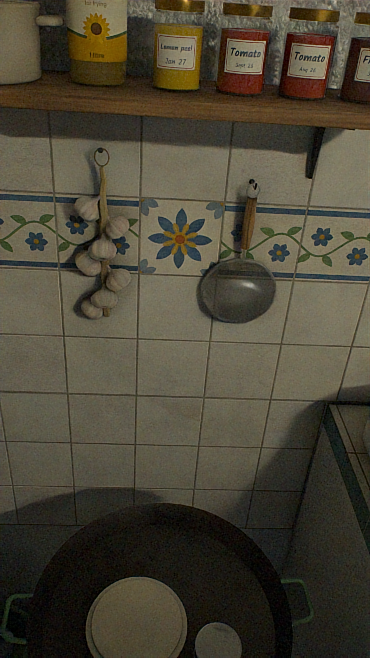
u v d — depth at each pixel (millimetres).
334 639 1153
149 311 1111
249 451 1336
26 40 713
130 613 952
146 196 981
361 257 1059
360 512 1040
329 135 932
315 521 1313
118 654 893
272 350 1173
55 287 1075
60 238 1019
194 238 1027
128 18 839
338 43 866
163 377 1204
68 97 697
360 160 957
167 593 987
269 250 1045
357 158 954
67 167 948
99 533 1128
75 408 1245
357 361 1196
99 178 960
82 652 943
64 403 1236
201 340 1154
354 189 985
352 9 842
